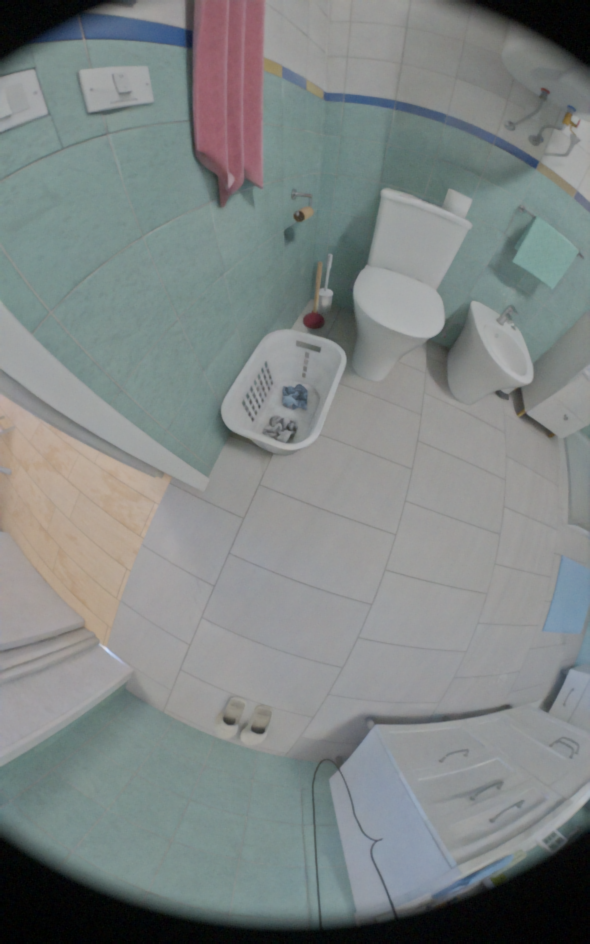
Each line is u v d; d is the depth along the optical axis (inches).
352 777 10.58
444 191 18.03
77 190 3.71
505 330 30.76
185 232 12.28
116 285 10.06
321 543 33.16
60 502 33.83
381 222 24.96
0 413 42.21
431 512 34.58
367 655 26.49
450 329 43.46
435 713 20.07
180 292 15.66
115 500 34.67
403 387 43.27
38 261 4.68
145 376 16.43
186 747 14.58
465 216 18.51
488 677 21.55
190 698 22.69
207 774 10.22
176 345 18.43
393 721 20.55
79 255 6.62
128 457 26.91
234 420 30.91
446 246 23.67
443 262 26.51
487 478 36.55
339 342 47.19
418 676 24.14
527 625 24.68
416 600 29.50
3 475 34.90
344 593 30.41
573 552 28.88
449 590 29.69
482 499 35.11
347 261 39.71
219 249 16.83
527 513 33.62
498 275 26.26
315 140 15.20
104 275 8.87
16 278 4.10
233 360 30.03
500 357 34.34
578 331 20.91
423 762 8.23
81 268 7.23
